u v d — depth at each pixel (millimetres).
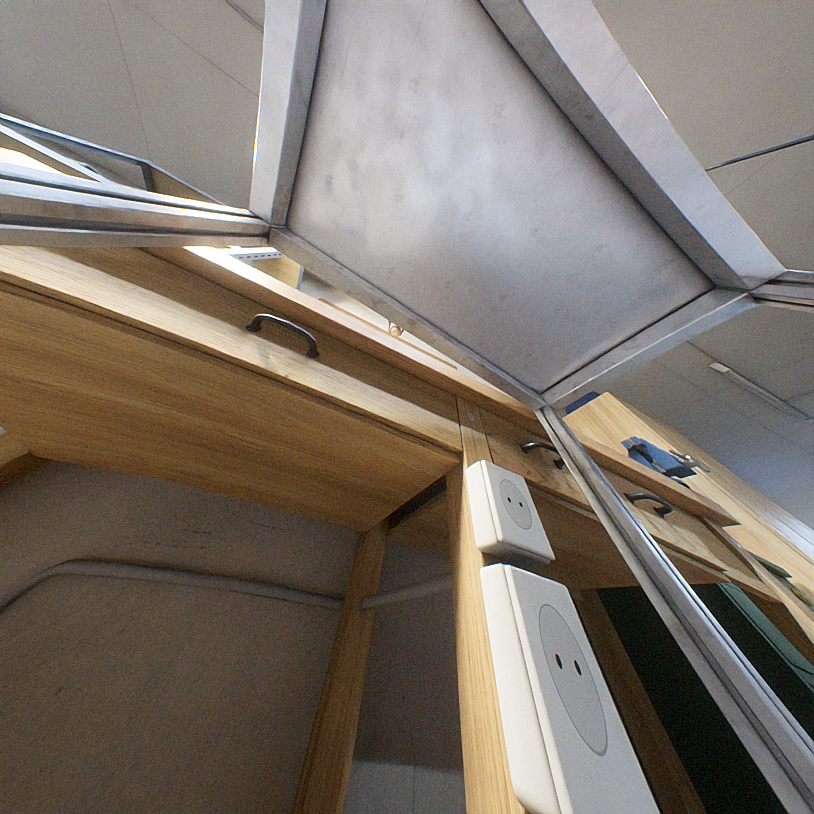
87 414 343
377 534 563
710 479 1173
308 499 474
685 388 2115
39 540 419
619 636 744
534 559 223
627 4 1014
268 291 362
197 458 404
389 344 417
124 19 1192
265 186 288
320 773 339
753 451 2491
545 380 474
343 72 251
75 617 385
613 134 234
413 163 287
